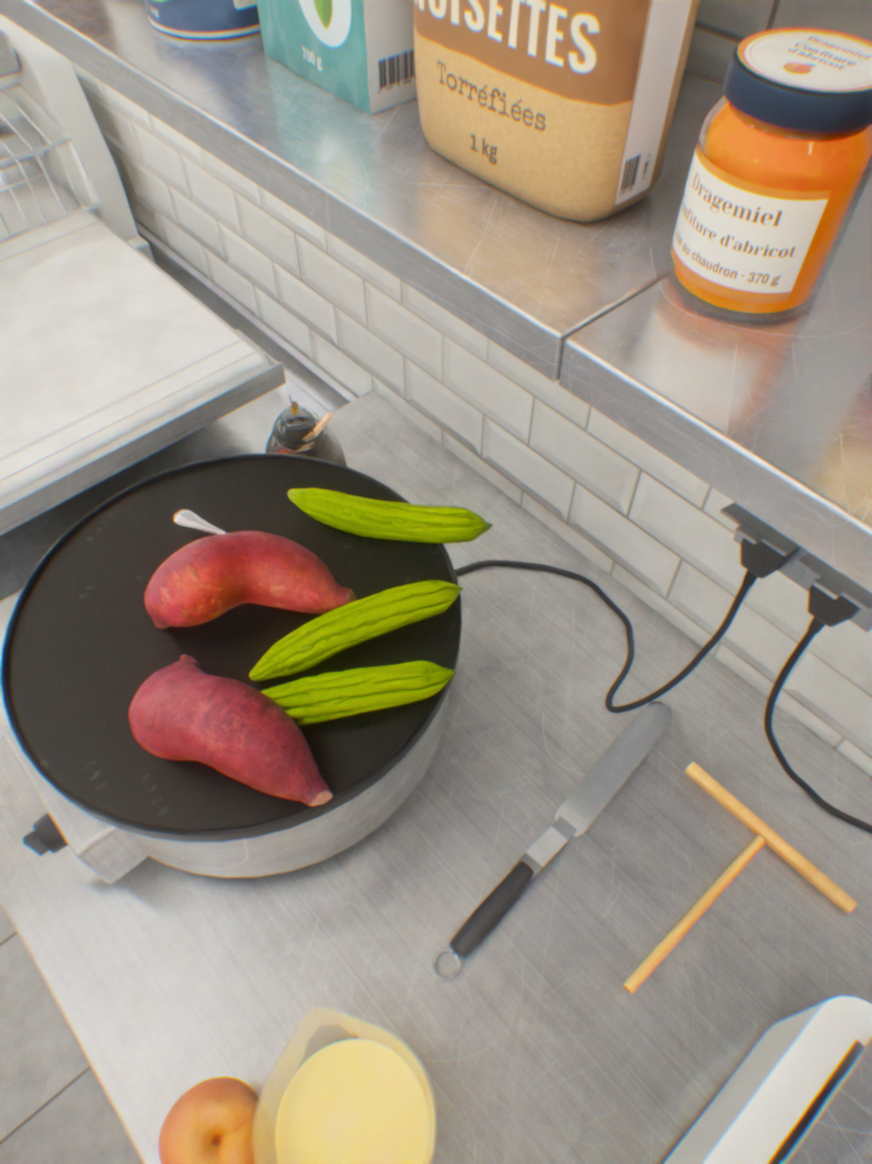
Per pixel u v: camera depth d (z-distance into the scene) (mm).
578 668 866
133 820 599
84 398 1050
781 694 832
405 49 493
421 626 701
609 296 391
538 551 962
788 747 809
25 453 990
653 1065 646
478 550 964
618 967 689
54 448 995
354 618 660
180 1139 555
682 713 833
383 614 666
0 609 917
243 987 682
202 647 689
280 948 700
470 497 1015
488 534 979
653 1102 631
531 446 930
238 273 1283
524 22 373
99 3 625
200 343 1117
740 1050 652
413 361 1025
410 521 729
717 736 817
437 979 685
